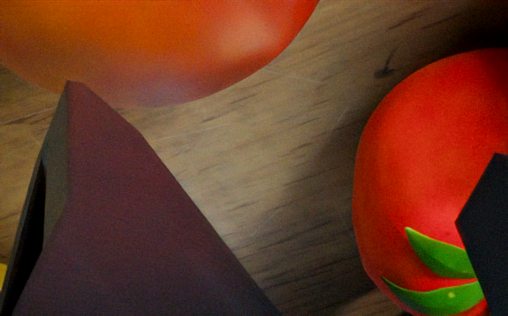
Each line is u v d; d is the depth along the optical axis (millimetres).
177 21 144
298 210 287
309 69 252
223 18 147
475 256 141
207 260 77
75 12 142
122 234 78
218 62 153
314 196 283
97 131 104
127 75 151
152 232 80
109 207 83
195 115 264
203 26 146
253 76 254
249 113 262
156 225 82
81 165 92
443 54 247
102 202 84
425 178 220
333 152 271
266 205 286
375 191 230
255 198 284
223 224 292
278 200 284
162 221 83
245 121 264
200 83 157
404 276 230
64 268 70
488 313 233
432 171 219
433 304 229
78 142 98
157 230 81
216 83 160
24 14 144
